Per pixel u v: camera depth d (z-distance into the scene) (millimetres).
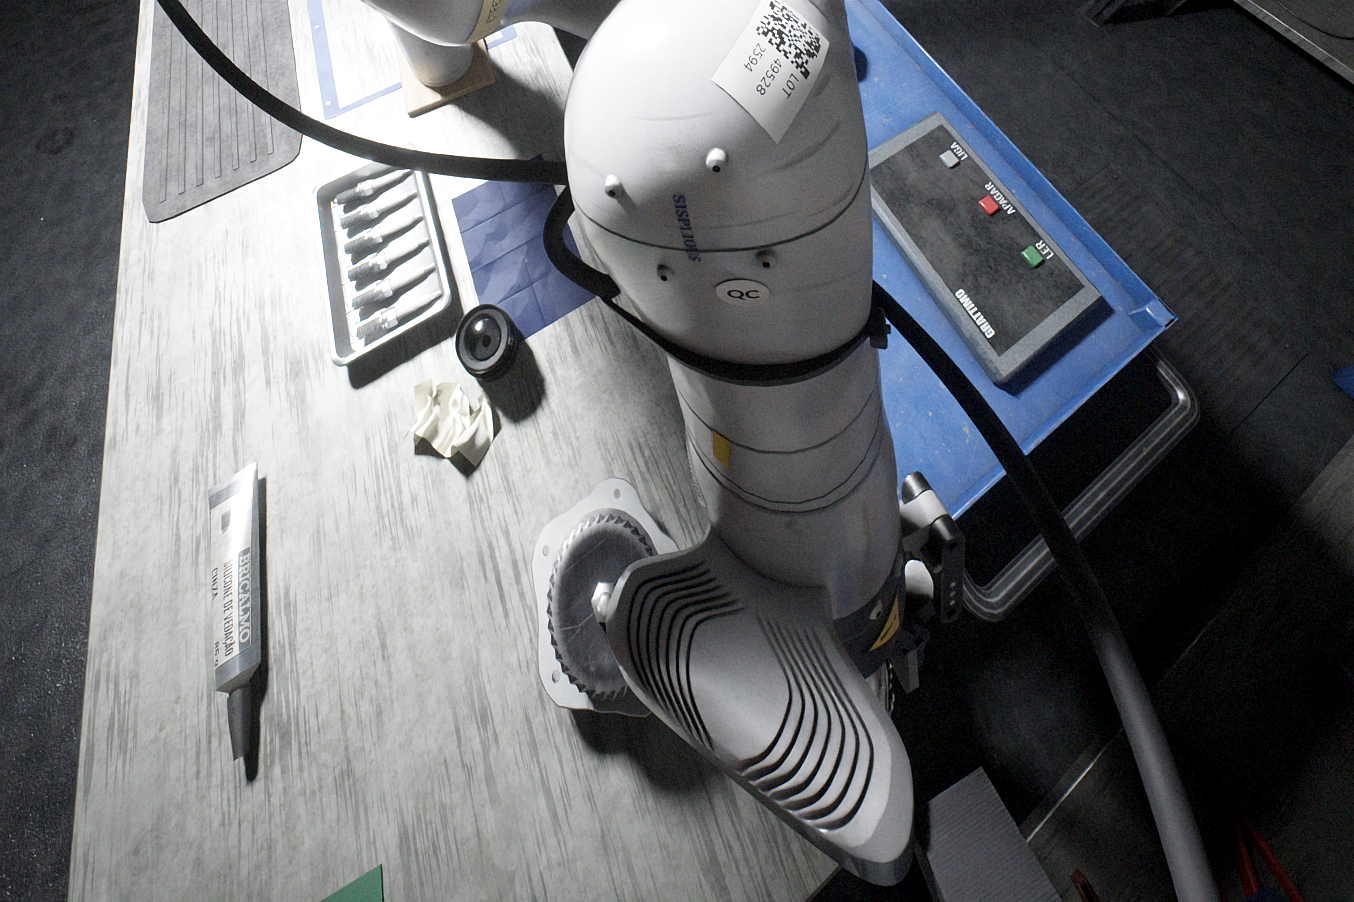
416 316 613
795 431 148
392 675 459
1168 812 91
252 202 695
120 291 637
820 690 153
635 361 587
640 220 108
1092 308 644
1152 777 93
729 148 98
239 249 662
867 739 145
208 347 602
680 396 175
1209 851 802
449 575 493
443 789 424
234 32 848
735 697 154
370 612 480
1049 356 634
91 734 443
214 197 697
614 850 406
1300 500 1041
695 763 429
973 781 140
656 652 167
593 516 479
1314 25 1646
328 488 530
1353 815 818
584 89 114
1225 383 1295
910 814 134
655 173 102
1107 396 1284
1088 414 1265
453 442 530
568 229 668
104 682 459
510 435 552
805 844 406
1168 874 792
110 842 412
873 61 871
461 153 729
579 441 548
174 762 434
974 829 134
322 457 544
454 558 500
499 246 658
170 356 598
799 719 149
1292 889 770
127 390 580
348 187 694
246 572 479
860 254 111
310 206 691
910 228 697
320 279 640
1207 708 881
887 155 754
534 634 471
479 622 476
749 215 100
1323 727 867
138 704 452
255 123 756
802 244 104
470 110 766
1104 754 856
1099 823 818
